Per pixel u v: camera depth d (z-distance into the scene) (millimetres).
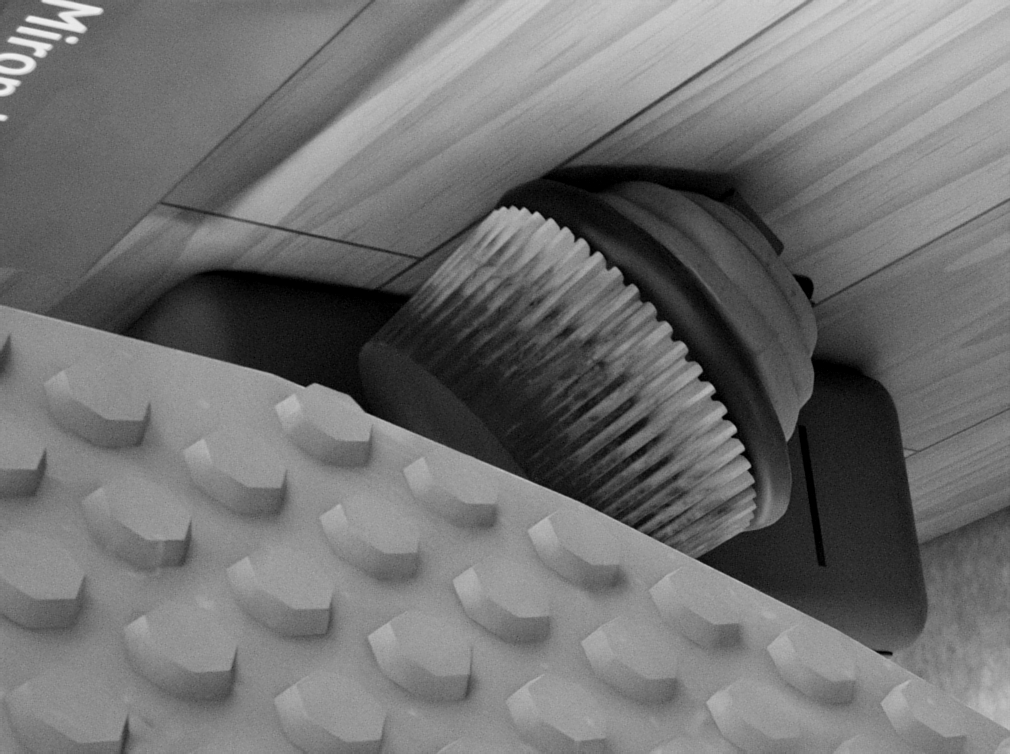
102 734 59
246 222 394
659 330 369
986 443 542
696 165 398
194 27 303
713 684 77
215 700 64
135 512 66
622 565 79
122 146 328
